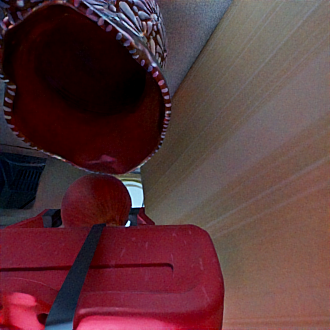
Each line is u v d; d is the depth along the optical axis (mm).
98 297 68
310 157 103
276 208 113
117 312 63
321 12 113
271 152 123
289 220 106
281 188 113
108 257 102
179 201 204
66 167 316
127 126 160
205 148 182
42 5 68
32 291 70
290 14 130
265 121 131
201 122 196
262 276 112
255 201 126
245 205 132
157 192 253
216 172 163
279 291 103
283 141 117
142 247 109
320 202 95
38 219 159
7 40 76
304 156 105
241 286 123
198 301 69
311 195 99
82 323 62
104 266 97
